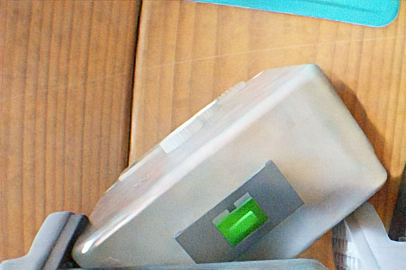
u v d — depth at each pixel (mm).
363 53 205
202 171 116
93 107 169
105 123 172
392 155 218
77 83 166
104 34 166
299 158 125
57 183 169
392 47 209
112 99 172
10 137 159
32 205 166
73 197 172
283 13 190
